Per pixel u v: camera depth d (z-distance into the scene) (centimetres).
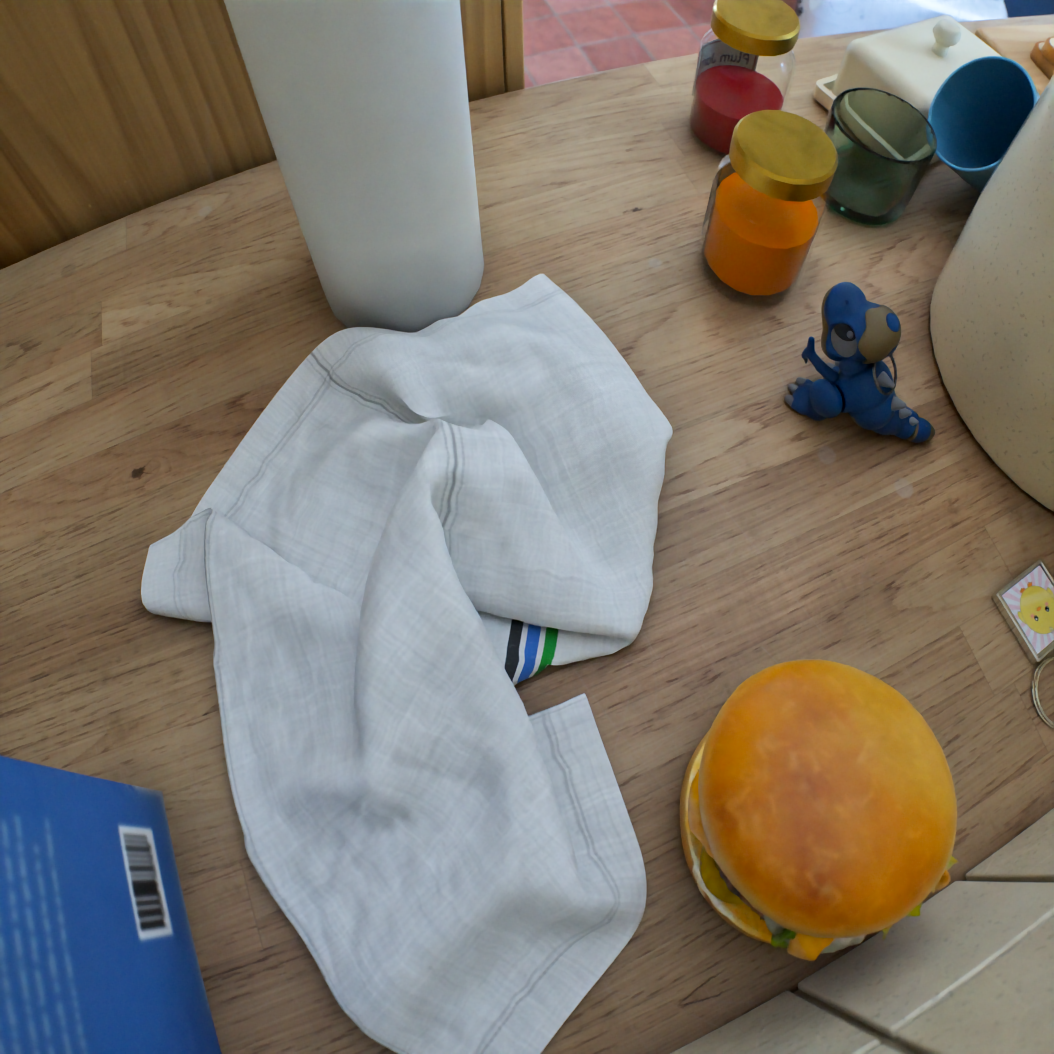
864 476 40.5
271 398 41.6
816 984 27.5
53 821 22.4
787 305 45.8
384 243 36.4
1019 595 37.1
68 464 39.4
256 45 26.6
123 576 36.5
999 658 36.0
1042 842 28.4
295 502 37.7
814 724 26.3
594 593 34.2
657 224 48.5
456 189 36.8
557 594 33.7
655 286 46.0
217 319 44.2
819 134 38.7
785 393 42.8
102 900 23.5
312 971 28.9
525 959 29.3
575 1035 28.2
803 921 22.9
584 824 32.1
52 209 45.8
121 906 24.6
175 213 48.5
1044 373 34.2
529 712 34.5
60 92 39.5
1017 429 37.7
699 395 42.5
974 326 38.7
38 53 36.8
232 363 42.7
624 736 34.1
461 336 39.5
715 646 36.1
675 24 214.9
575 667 35.5
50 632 34.9
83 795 25.0
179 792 31.9
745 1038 25.5
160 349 43.1
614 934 29.7
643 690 35.1
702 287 46.1
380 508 37.9
